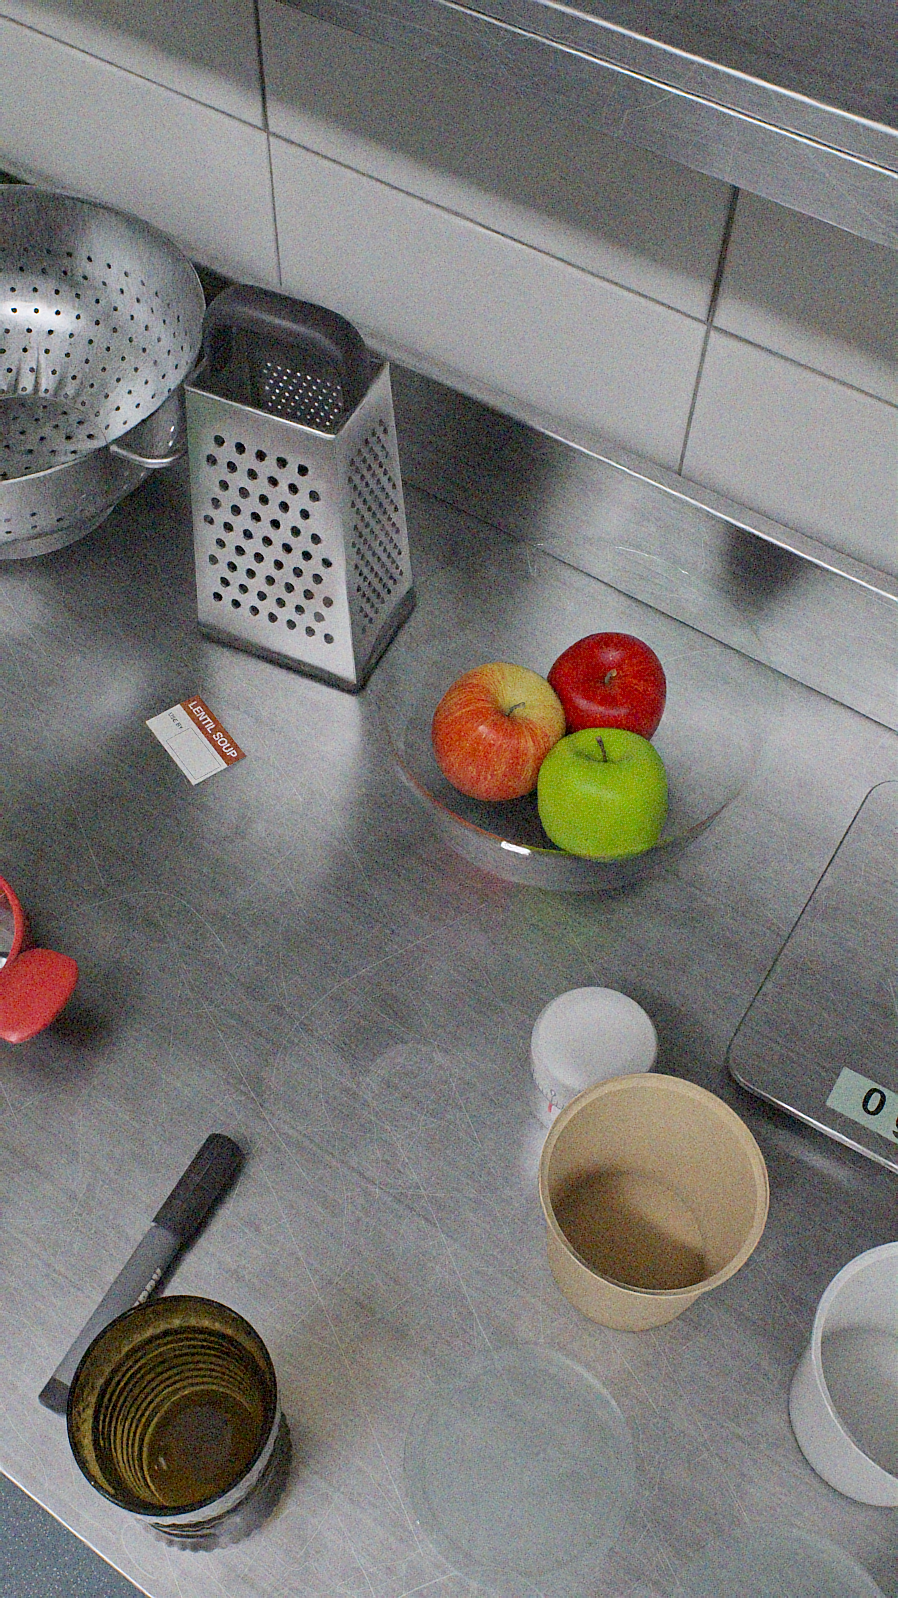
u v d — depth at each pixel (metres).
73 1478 0.643
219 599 0.923
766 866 0.829
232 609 0.884
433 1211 0.714
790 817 0.848
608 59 0.450
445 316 0.892
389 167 0.835
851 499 0.806
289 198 0.899
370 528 0.828
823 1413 0.596
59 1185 0.717
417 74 0.778
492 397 0.896
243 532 0.829
